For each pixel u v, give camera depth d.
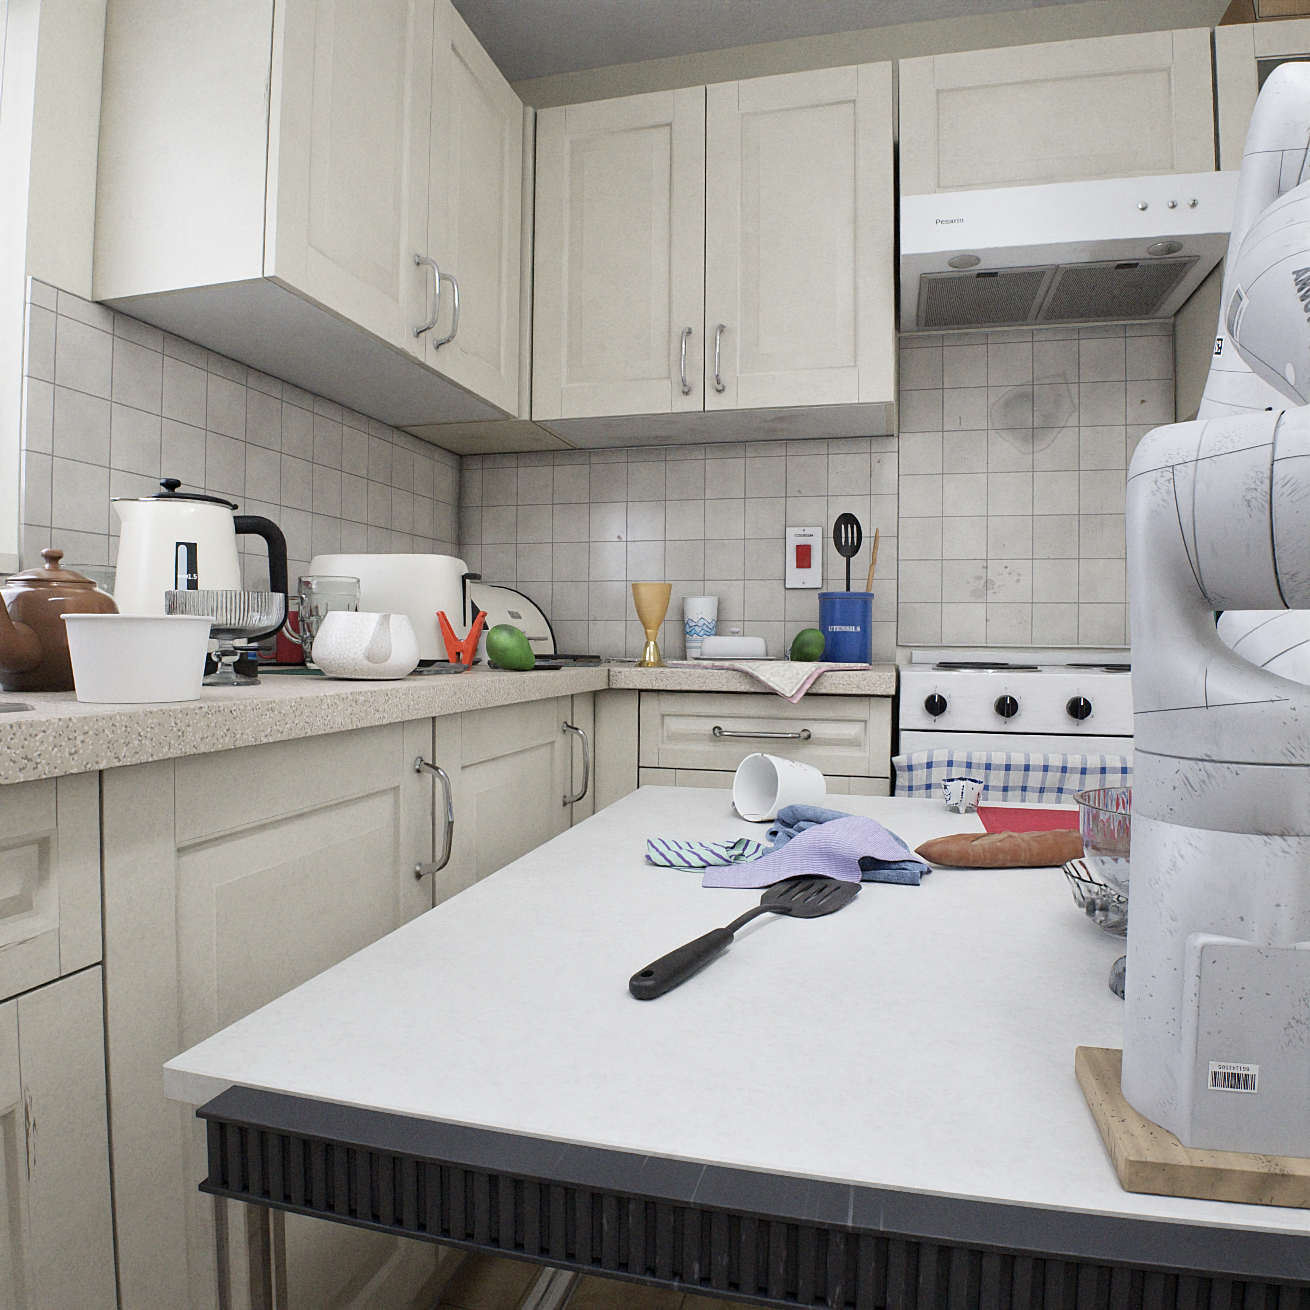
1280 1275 0.328
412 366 1.628
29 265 1.190
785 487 2.206
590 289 2.003
